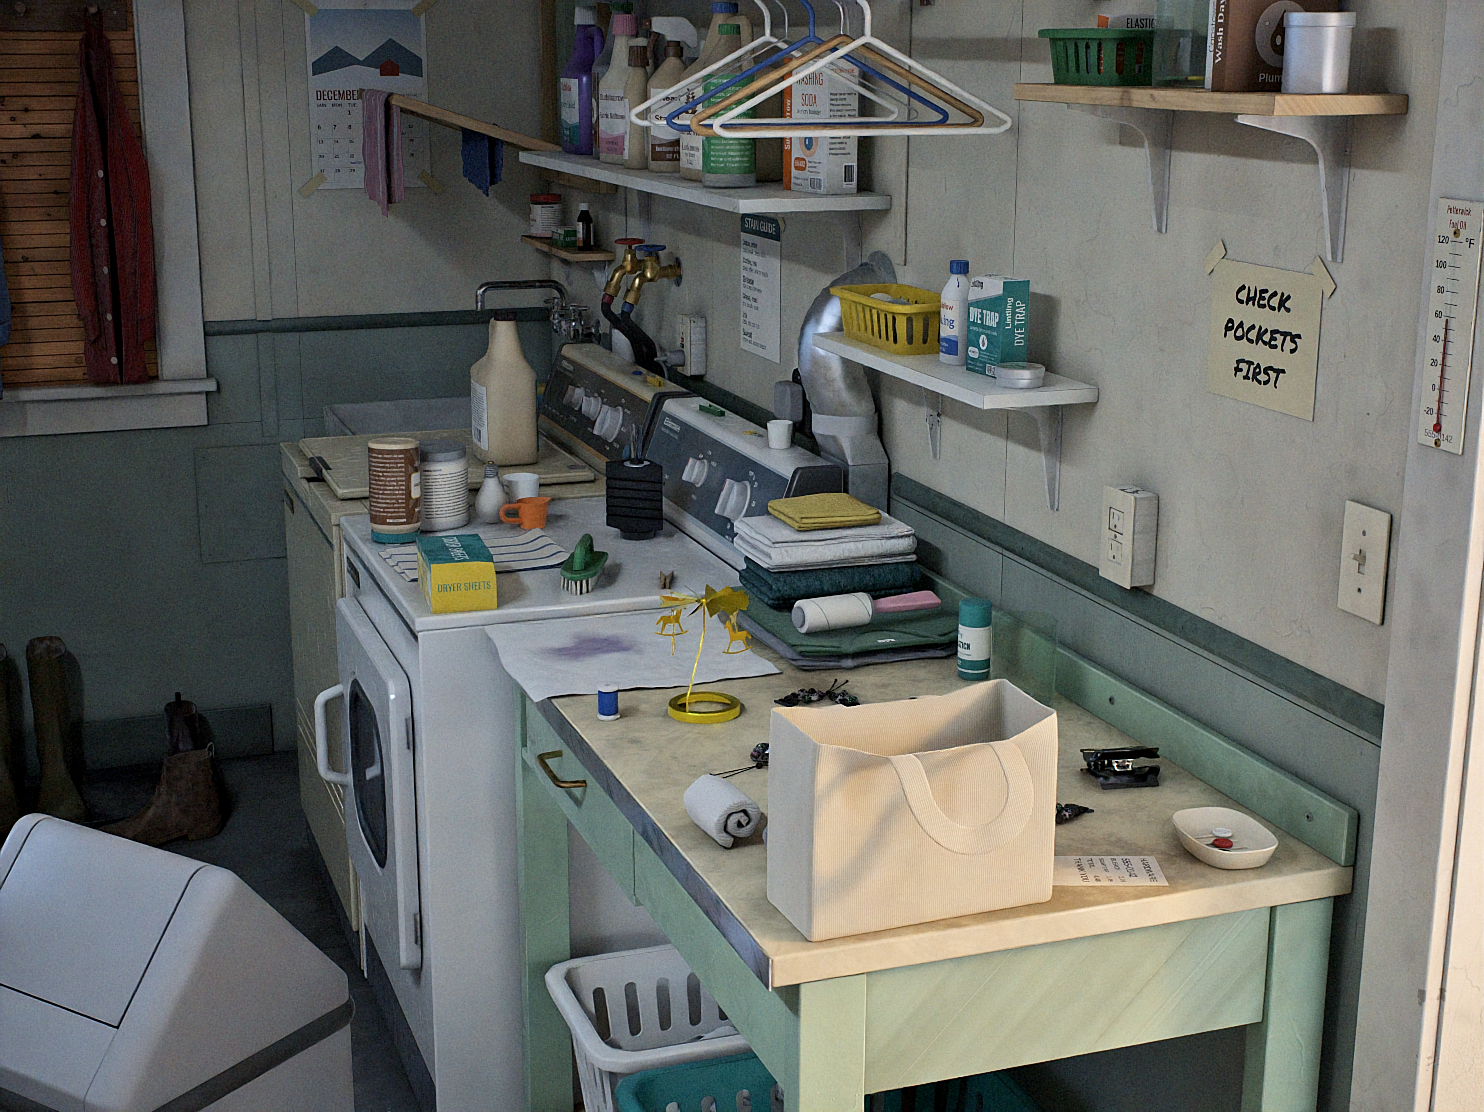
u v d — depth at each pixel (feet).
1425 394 6.216
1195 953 6.794
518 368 12.542
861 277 10.074
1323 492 6.877
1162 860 6.915
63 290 15.130
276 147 15.405
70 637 15.760
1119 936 6.669
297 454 13.337
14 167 14.812
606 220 14.724
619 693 8.659
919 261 9.754
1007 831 6.105
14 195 14.858
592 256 14.522
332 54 15.371
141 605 15.888
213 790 14.733
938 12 9.335
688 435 11.568
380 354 16.054
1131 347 7.976
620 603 9.924
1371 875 6.697
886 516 9.762
